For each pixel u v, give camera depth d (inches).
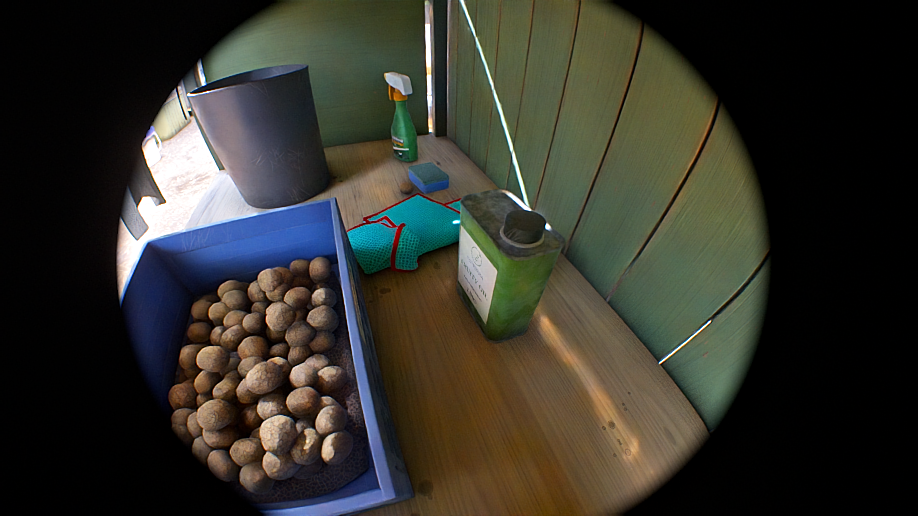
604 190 14.62
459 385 12.48
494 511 8.85
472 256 12.56
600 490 9.11
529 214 10.30
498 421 11.31
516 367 13.10
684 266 11.17
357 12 24.54
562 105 15.79
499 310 11.97
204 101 15.96
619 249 14.60
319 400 10.29
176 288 14.18
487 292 12.13
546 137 18.06
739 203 8.33
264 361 11.43
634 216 13.18
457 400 11.99
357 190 25.43
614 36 10.94
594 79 13.02
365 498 5.58
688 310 11.33
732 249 8.98
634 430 10.71
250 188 21.66
